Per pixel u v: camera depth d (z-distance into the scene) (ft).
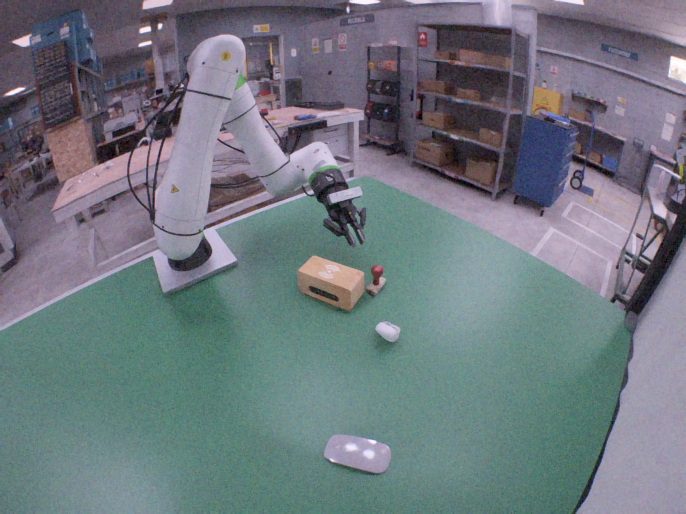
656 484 0.416
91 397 1.426
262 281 2.634
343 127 7.923
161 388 1.642
